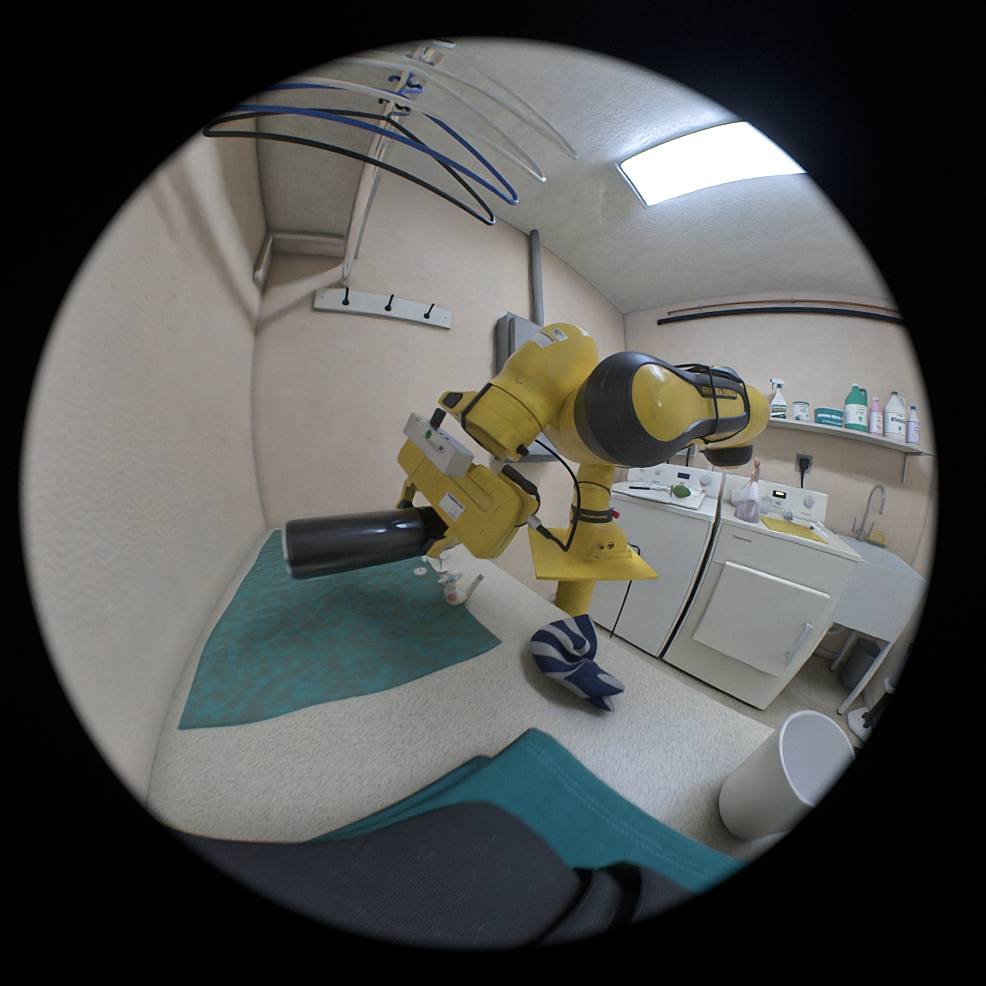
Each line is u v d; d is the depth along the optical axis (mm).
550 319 1048
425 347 745
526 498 217
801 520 575
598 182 414
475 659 238
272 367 488
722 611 661
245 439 451
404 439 785
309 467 624
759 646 480
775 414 704
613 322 1426
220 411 310
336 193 236
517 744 107
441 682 204
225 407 330
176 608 140
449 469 189
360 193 213
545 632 242
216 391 284
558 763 89
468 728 153
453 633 277
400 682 196
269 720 114
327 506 679
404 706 171
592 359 226
